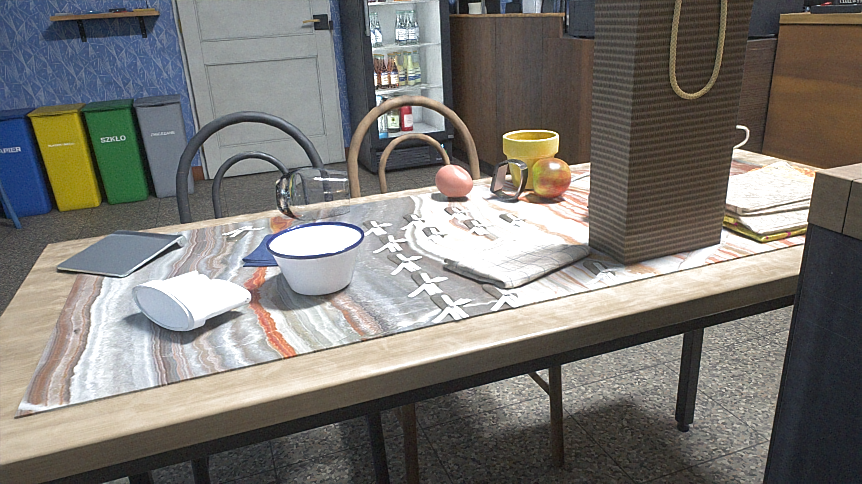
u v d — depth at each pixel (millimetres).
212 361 647
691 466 1512
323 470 1571
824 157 2210
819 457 391
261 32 4258
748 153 1339
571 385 1855
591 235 874
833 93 2138
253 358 648
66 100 4035
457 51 4274
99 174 4138
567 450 1590
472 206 1090
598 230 856
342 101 4633
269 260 895
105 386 614
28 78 3927
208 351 667
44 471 534
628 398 1780
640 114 748
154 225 3537
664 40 726
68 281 879
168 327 710
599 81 792
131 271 882
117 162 3914
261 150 4497
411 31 4223
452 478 1519
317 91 4510
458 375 649
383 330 689
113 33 4003
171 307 700
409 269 841
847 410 367
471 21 3978
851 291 352
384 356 642
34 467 530
